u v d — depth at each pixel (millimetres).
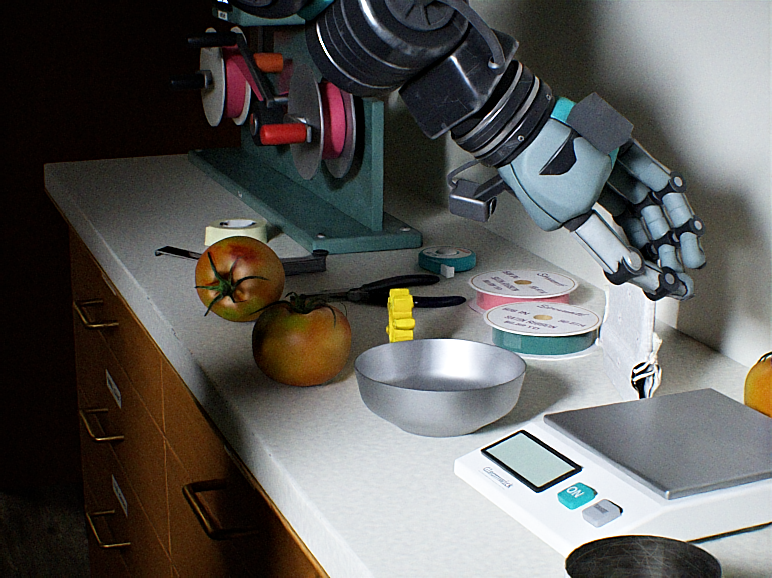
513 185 859
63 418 3204
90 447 1902
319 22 836
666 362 1104
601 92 1268
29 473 3207
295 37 1622
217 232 1434
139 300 1298
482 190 923
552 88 1355
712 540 799
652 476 794
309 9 831
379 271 1356
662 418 882
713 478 791
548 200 851
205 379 1075
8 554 2879
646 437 851
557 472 829
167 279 1323
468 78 823
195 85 1740
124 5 3026
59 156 3059
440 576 759
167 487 1418
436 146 1631
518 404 1014
